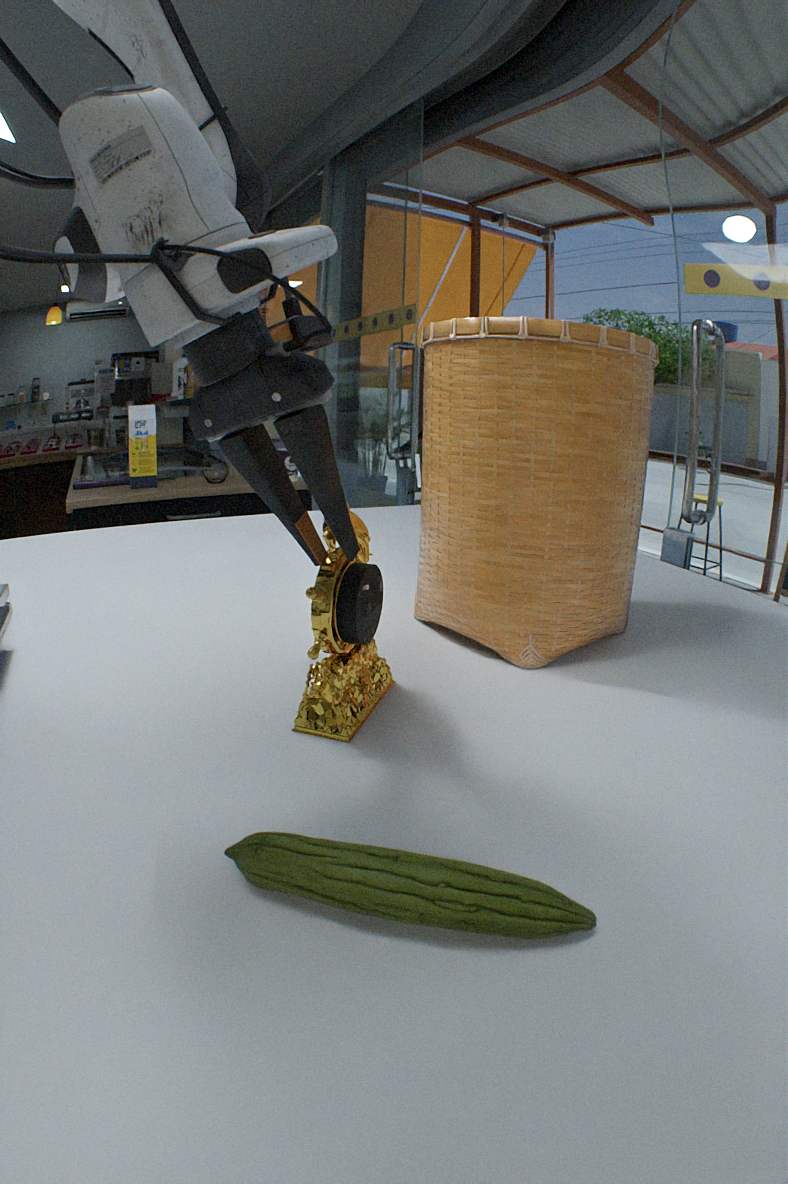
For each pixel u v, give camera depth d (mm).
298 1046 178
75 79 1635
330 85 1784
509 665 567
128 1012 177
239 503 1814
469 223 4987
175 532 1098
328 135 2038
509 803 360
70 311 5714
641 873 287
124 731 415
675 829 322
